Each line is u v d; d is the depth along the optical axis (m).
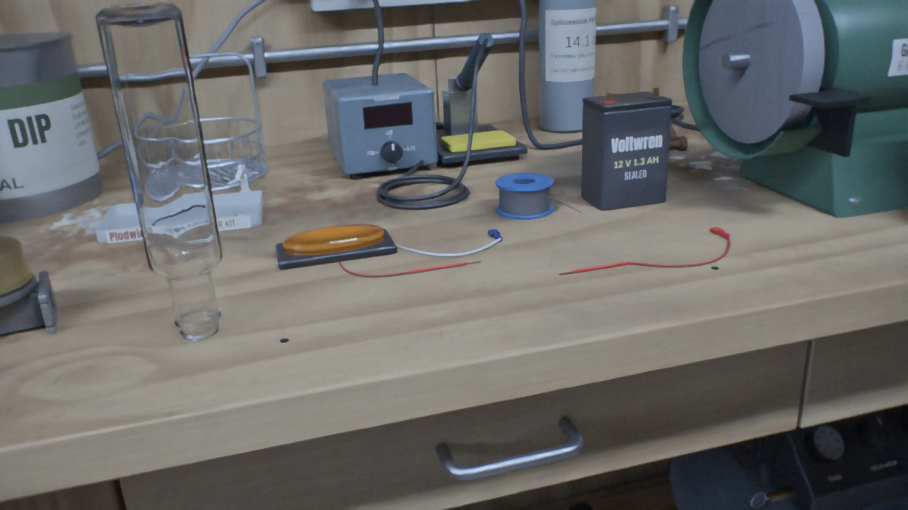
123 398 0.457
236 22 0.947
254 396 0.452
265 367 0.483
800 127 0.673
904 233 0.642
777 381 0.626
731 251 0.623
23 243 0.723
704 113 0.763
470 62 0.874
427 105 0.856
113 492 0.499
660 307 0.535
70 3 0.927
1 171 0.767
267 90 1.025
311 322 0.539
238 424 0.450
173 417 0.437
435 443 0.554
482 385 0.488
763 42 0.659
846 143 0.624
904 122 0.708
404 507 0.567
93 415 0.441
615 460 0.608
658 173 0.732
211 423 0.445
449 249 0.657
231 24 0.942
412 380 0.472
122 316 0.563
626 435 0.602
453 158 0.886
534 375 0.496
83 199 0.833
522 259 0.629
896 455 0.997
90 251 0.694
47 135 0.785
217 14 0.976
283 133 1.050
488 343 0.499
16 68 0.750
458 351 0.491
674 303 0.540
